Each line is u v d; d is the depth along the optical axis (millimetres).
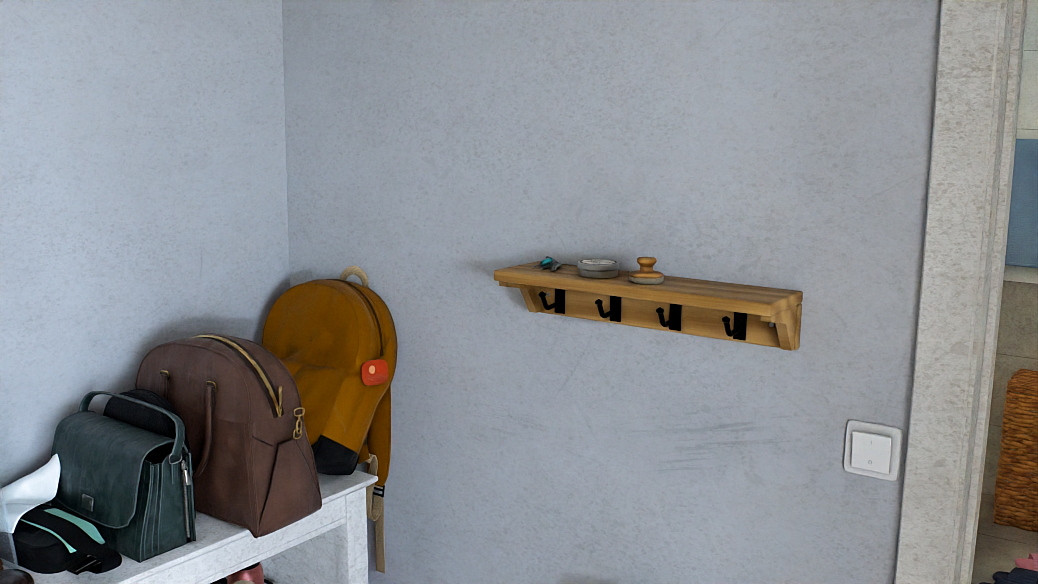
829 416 1455
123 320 1792
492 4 1704
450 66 1776
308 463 1667
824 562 1491
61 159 1659
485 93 1739
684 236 1553
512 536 1848
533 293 1690
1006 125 1298
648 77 1550
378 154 1909
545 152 1683
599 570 1741
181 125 1847
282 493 1598
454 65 1771
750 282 1498
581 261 1572
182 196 1867
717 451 1572
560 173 1671
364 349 1837
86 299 1726
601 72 1598
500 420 1825
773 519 1531
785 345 1443
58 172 1657
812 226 1430
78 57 1662
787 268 1461
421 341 1912
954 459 1343
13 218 1601
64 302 1693
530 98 1685
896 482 1409
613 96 1591
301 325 1911
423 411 1936
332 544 1856
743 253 1499
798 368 1473
